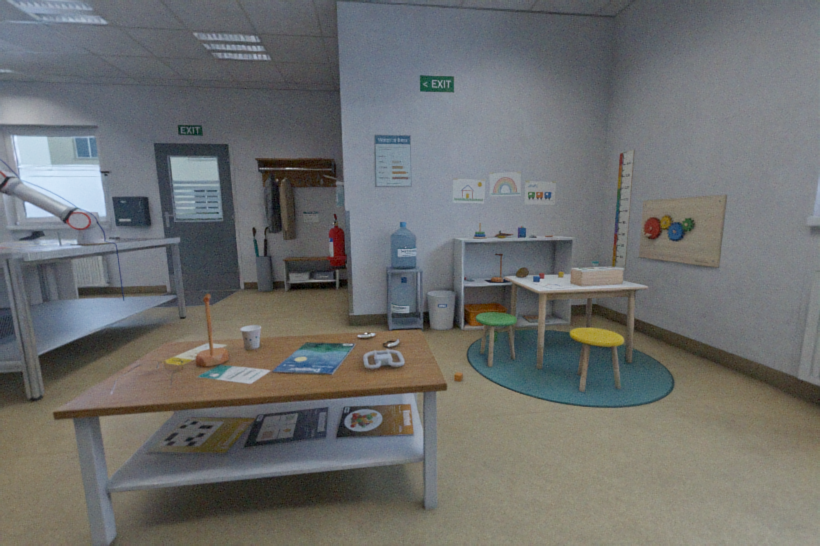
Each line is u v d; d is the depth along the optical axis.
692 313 2.448
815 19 1.741
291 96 4.726
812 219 1.743
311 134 4.824
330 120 4.828
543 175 3.234
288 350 1.382
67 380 2.169
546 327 3.075
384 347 1.400
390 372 1.170
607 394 1.891
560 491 1.235
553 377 2.100
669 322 2.638
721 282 2.240
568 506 1.170
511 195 3.222
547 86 3.123
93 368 2.342
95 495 1.024
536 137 3.176
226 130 4.687
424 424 1.124
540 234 3.311
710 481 1.272
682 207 2.479
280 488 1.267
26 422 1.715
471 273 3.263
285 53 3.694
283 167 4.822
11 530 1.111
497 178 3.183
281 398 1.030
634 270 2.967
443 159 3.102
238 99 4.652
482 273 3.276
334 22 3.129
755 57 2.009
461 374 2.081
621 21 3.029
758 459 1.384
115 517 1.153
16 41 3.389
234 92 4.635
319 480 1.303
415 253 2.963
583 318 3.333
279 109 4.730
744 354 2.117
